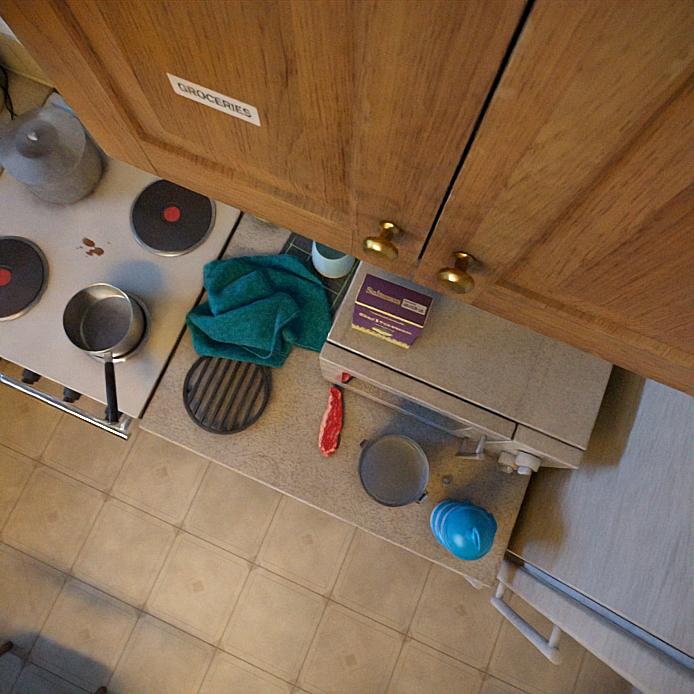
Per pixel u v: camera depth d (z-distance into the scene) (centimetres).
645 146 27.5
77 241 115.7
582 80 24.4
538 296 49.1
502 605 111.6
